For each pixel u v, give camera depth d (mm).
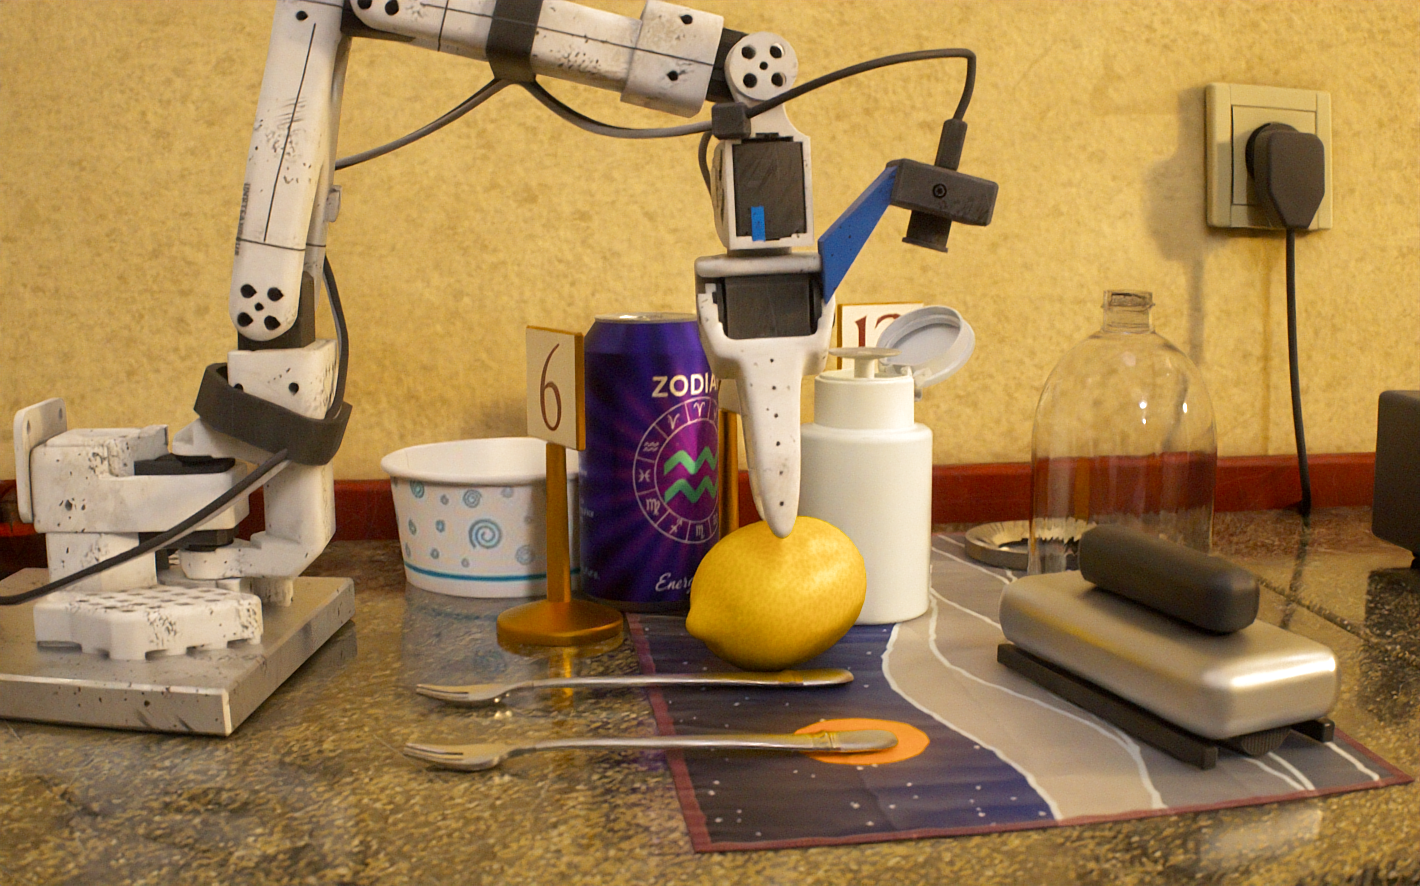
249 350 555
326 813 441
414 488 696
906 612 645
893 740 492
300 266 542
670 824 438
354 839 422
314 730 514
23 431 546
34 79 774
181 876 391
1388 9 858
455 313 821
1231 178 848
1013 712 529
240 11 784
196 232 798
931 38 829
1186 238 862
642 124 818
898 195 539
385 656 603
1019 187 847
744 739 490
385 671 583
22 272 789
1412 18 860
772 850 418
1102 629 513
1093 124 846
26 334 794
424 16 525
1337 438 892
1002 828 427
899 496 635
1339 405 889
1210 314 870
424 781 469
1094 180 851
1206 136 855
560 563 636
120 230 793
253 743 499
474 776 475
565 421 619
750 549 563
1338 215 872
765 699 549
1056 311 859
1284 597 679
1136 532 541
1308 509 846
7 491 791
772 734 495
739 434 848
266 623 582
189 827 425
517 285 823
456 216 814
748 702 545
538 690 562
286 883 391
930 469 650
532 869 406
